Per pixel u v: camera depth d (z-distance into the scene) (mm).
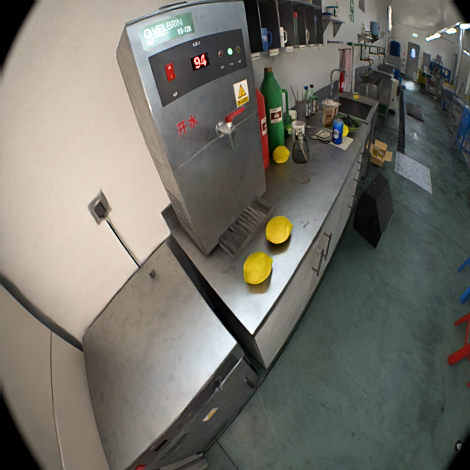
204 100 410
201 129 437
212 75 394
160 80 308
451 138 2280
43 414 166
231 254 594
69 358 400
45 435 134
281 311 683
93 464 216
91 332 509
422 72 4572
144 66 271
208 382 399
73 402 302
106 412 336
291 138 1047
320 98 1403
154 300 559
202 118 427
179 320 503
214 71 393
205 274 597
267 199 753
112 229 549
